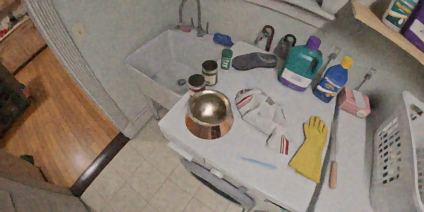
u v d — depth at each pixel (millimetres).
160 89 976
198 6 1022
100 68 971
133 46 1136
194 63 1397
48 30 547
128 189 1311
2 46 1691
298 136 640
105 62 986
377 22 407
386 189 376
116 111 1264
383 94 710
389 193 352
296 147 611
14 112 1532
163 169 1453
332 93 685
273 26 919
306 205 475
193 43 1239
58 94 1928
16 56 2068
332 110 720
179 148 709
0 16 1587
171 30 1276
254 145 619
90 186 1275
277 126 591
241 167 568
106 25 856
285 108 722
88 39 796
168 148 1579
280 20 864
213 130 553
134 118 1539
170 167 1468
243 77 826
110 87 1123
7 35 1715
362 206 440
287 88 793
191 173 1001
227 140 630
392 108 707
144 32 1158
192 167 810
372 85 735
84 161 1417
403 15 331
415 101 451
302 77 704
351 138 627
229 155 594
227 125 577
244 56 840
